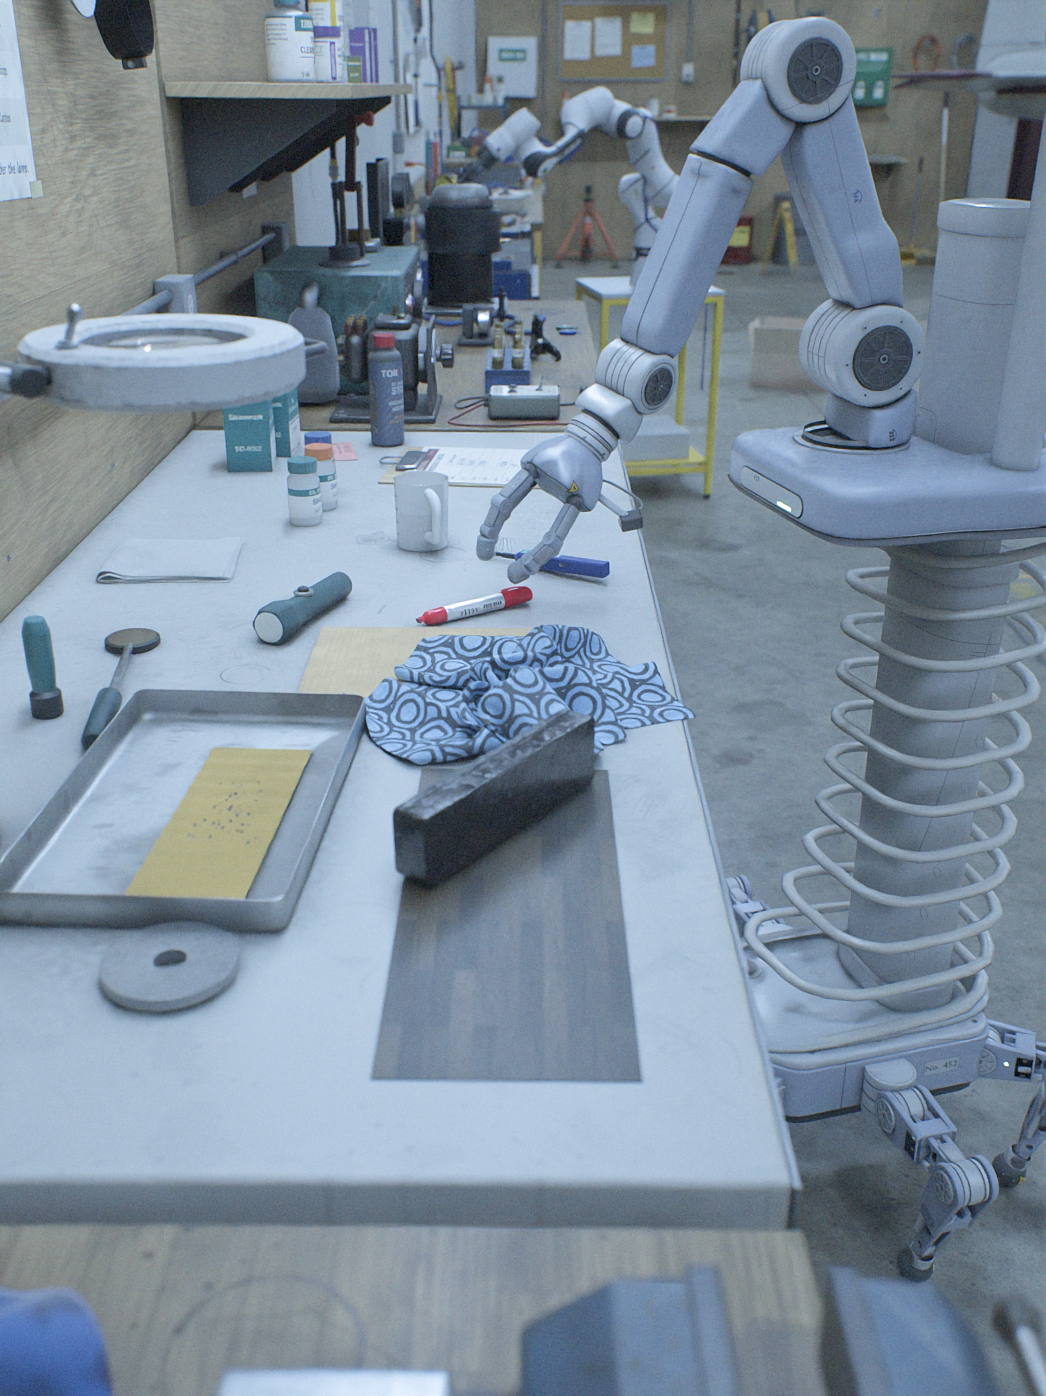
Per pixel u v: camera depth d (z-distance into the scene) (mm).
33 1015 894
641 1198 763
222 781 1181
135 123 2059
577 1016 891
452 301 3626
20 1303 652
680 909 1009
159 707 1309
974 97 12061
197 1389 641
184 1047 864
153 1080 836
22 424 1604
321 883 1041
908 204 12418
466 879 1044
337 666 1417
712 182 1460
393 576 1694
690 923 992
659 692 1365
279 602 1492
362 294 2583
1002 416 1519
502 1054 856
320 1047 864
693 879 1047
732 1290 692
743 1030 880
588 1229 728
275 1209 770
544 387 2533
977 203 1563
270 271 2572
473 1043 866
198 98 2311
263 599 1617
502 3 11803
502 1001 905
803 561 4660
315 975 933
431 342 2440
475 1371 649
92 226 1858
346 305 2592
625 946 963
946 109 12037
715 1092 826
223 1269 704
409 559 1755
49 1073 842
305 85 2211
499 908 1007
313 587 1557
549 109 12131
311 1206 768
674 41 11905
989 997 2433
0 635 1508
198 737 1270
